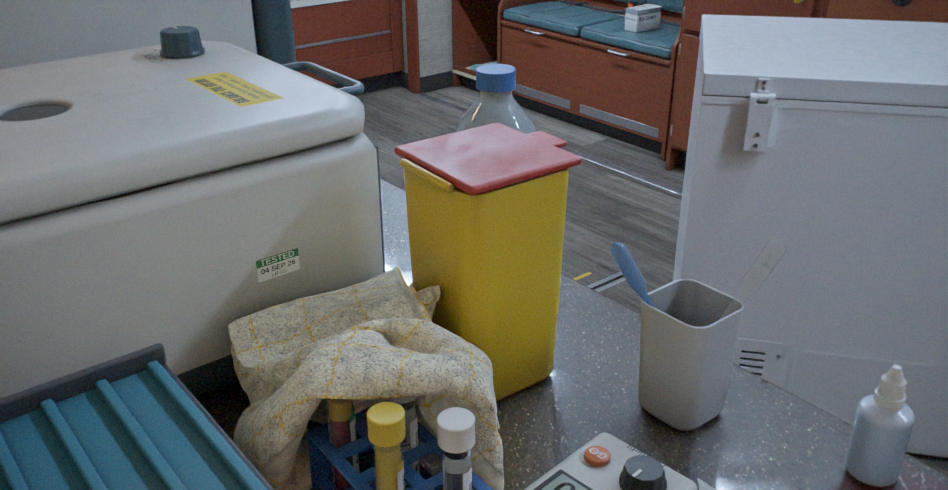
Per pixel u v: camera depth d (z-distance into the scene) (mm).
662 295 627
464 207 568
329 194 649
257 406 586
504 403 652
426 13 4371
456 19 4477
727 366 613
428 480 488
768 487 571
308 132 626
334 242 668
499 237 585
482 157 601
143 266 576
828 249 1779
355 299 631
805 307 1845
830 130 1676
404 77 4592
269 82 707
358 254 689
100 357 579
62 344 560
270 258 636
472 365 491
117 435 470
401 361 486
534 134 647
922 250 1736
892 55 1785
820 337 1867
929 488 565
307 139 627
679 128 3375
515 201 581
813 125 1679
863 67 1704
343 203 660
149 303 588
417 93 4512
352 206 668
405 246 892
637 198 3257
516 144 624
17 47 830
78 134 593
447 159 597
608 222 3067
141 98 668
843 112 1657
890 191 1701
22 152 562
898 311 1802
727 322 589
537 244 610
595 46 3727
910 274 1763
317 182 639
